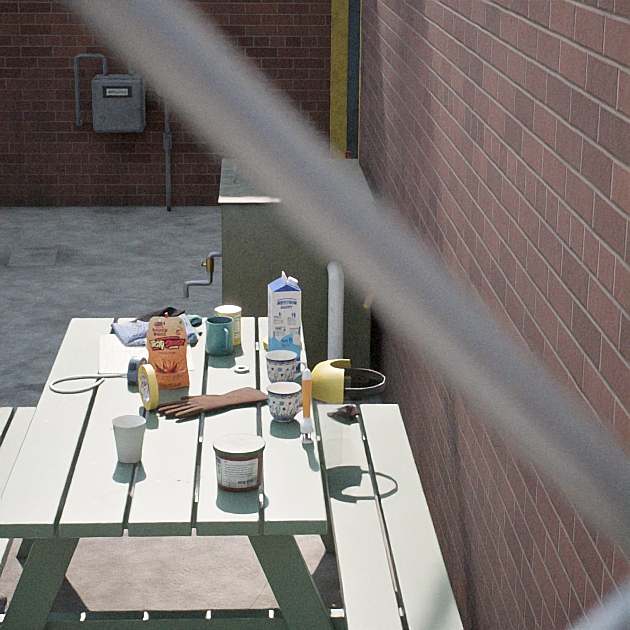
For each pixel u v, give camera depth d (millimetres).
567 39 2461
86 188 9344
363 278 60
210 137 59
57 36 9076
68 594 4278
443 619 3268
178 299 7307
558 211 2538
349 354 5834
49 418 3653
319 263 5725
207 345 4154
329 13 9117
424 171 4442
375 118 6112
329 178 59
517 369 61
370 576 3468
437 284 60
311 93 9248
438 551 3601
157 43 56
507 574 3053
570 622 2458
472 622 3532
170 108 9231
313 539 4650
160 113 9237
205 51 57
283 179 58
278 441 3516
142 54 57
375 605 3329
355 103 9228
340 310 5643
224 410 3719
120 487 3242
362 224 59
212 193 9393
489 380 61
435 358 62
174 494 3207
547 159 2629
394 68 5323
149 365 3698
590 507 64
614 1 2146
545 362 2654
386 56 5623
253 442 3244
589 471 62
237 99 57
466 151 3594
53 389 3846
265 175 59
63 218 9037
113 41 58
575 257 2408
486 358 61
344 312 5785
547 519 2643
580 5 2364
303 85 9232
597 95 2253
